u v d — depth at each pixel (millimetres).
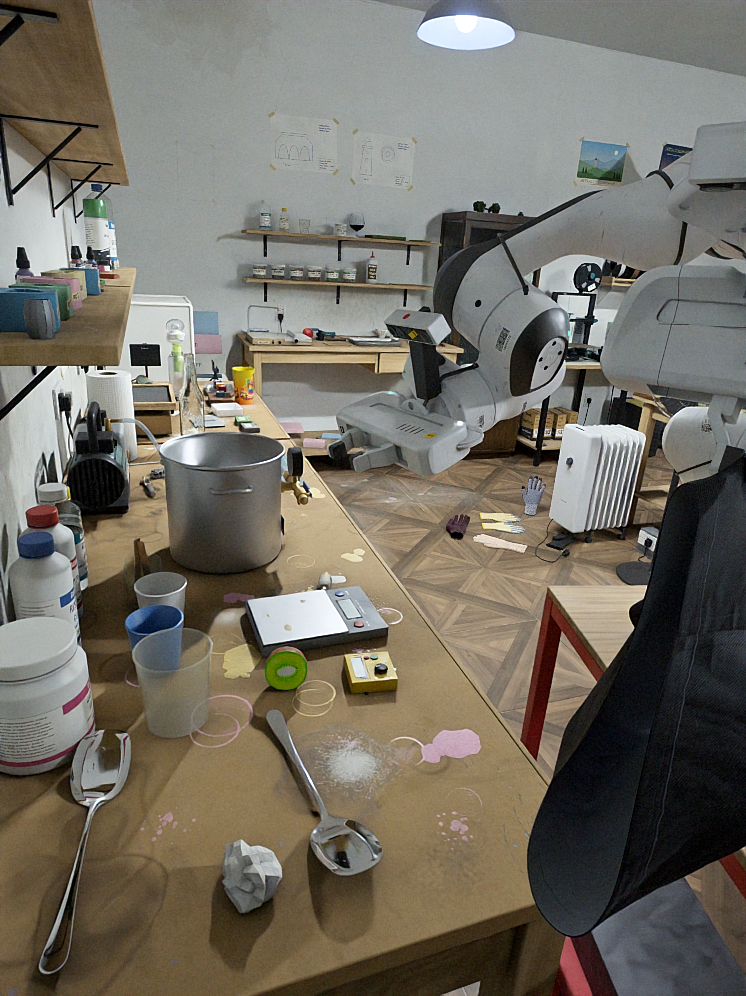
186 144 3703
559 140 4432
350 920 538
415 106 4041
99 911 532
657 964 1111
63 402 1467
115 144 1310
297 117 3842
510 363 708
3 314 625
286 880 568
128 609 971
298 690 816
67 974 485
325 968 500
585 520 3338
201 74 3604
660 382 395
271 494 1096
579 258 4817
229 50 3606
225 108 3702
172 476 1052
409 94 4003
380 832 622
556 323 689
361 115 3956
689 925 1181
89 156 1527
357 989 574
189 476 1029
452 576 2968
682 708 350
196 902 545
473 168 4305
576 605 1146
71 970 488
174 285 3955
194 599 1010
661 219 709
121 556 1133
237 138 3778
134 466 1591
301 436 4412
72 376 1829
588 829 456
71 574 823
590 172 4592
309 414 4556
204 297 4038
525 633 2544
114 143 1297
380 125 4013
